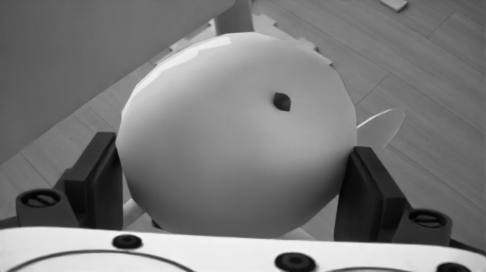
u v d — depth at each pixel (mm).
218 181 132
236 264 83
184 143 131
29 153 1155
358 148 160
